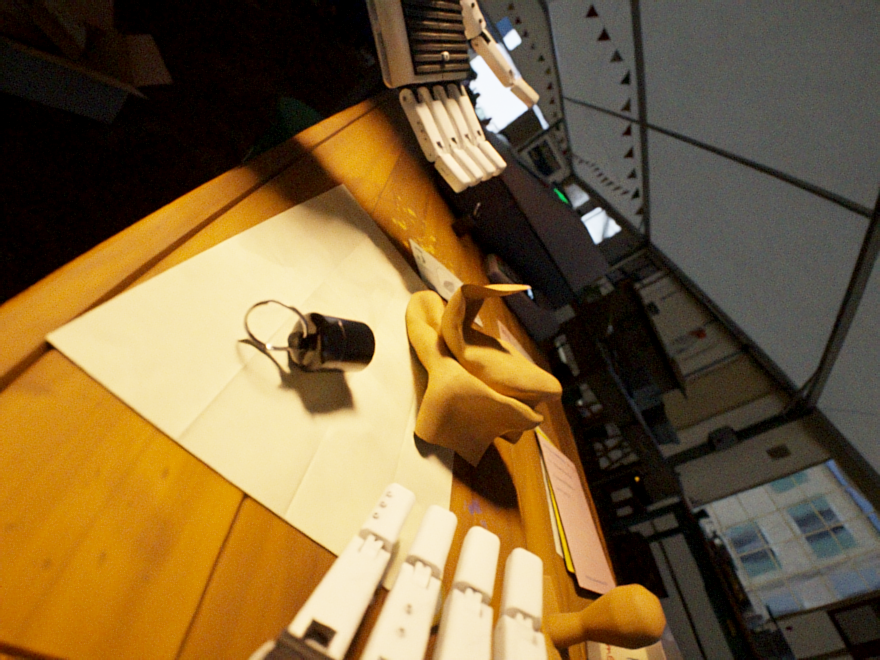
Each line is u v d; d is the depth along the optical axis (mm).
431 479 206
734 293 4370
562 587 277
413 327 258
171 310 126
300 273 199
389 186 409
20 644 63
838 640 2380
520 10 8115
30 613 67
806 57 2431
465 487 233
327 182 283
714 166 4056
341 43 4255
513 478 300
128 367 106
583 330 2064
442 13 258
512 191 614
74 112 926
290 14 3119
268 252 185
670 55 4168
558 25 7794
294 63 2568
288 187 232
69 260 766
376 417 193
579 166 9785
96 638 73
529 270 699
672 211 5393
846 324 2753
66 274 103
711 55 3452
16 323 87
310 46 3120
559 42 8130
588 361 1898
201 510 105
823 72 2342
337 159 323
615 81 5931
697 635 2949
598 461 4542
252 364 145
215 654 90
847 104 2252
